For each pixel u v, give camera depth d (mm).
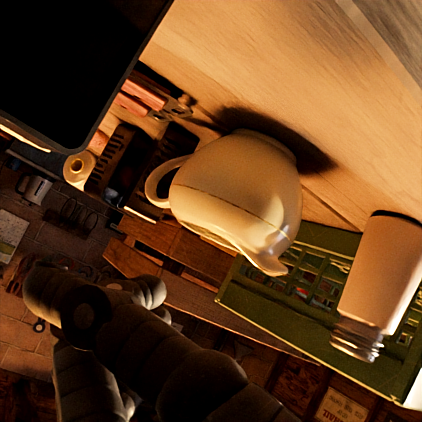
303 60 170
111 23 145
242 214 237
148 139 427
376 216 299
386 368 310
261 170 244
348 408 3500
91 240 3121
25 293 110
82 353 109
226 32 177
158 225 636
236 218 238
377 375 312
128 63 153
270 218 241
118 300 102
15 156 2393
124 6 147
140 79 253
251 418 77
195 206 246
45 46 132
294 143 261
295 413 3899
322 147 246
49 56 134
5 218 2762
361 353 274
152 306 154
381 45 139
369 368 320
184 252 564
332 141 231
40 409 3124
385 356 316
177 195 258
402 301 277
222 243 309
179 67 234
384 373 309
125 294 108
